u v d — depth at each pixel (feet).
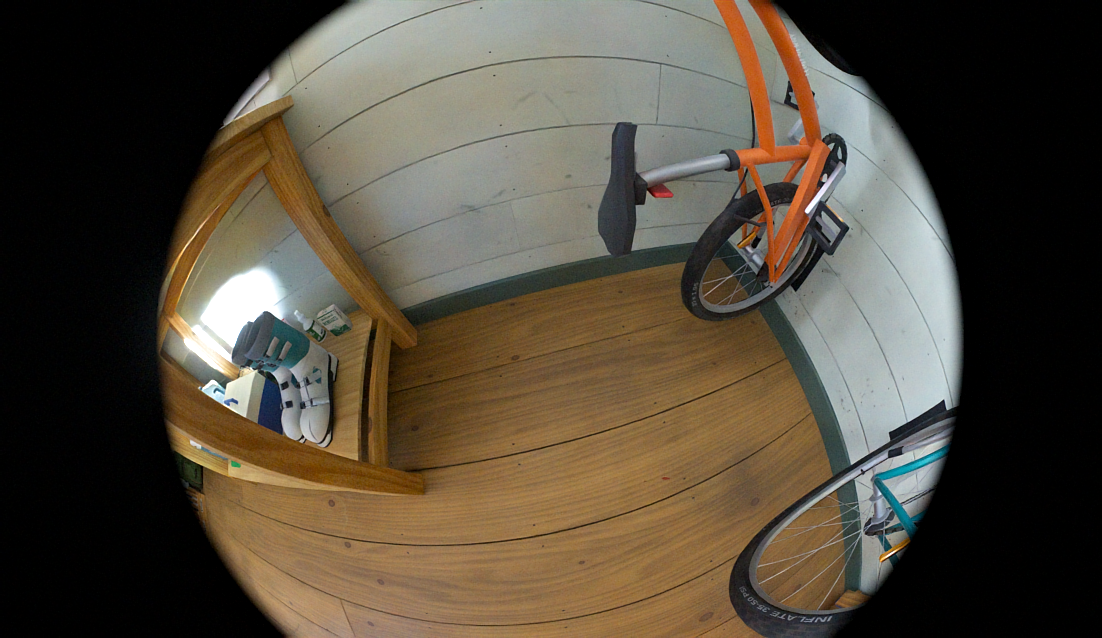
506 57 0.990
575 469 2.077
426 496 1.972
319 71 0.451
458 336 2.838
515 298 3.050
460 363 2.664
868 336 1.208
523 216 2.234
